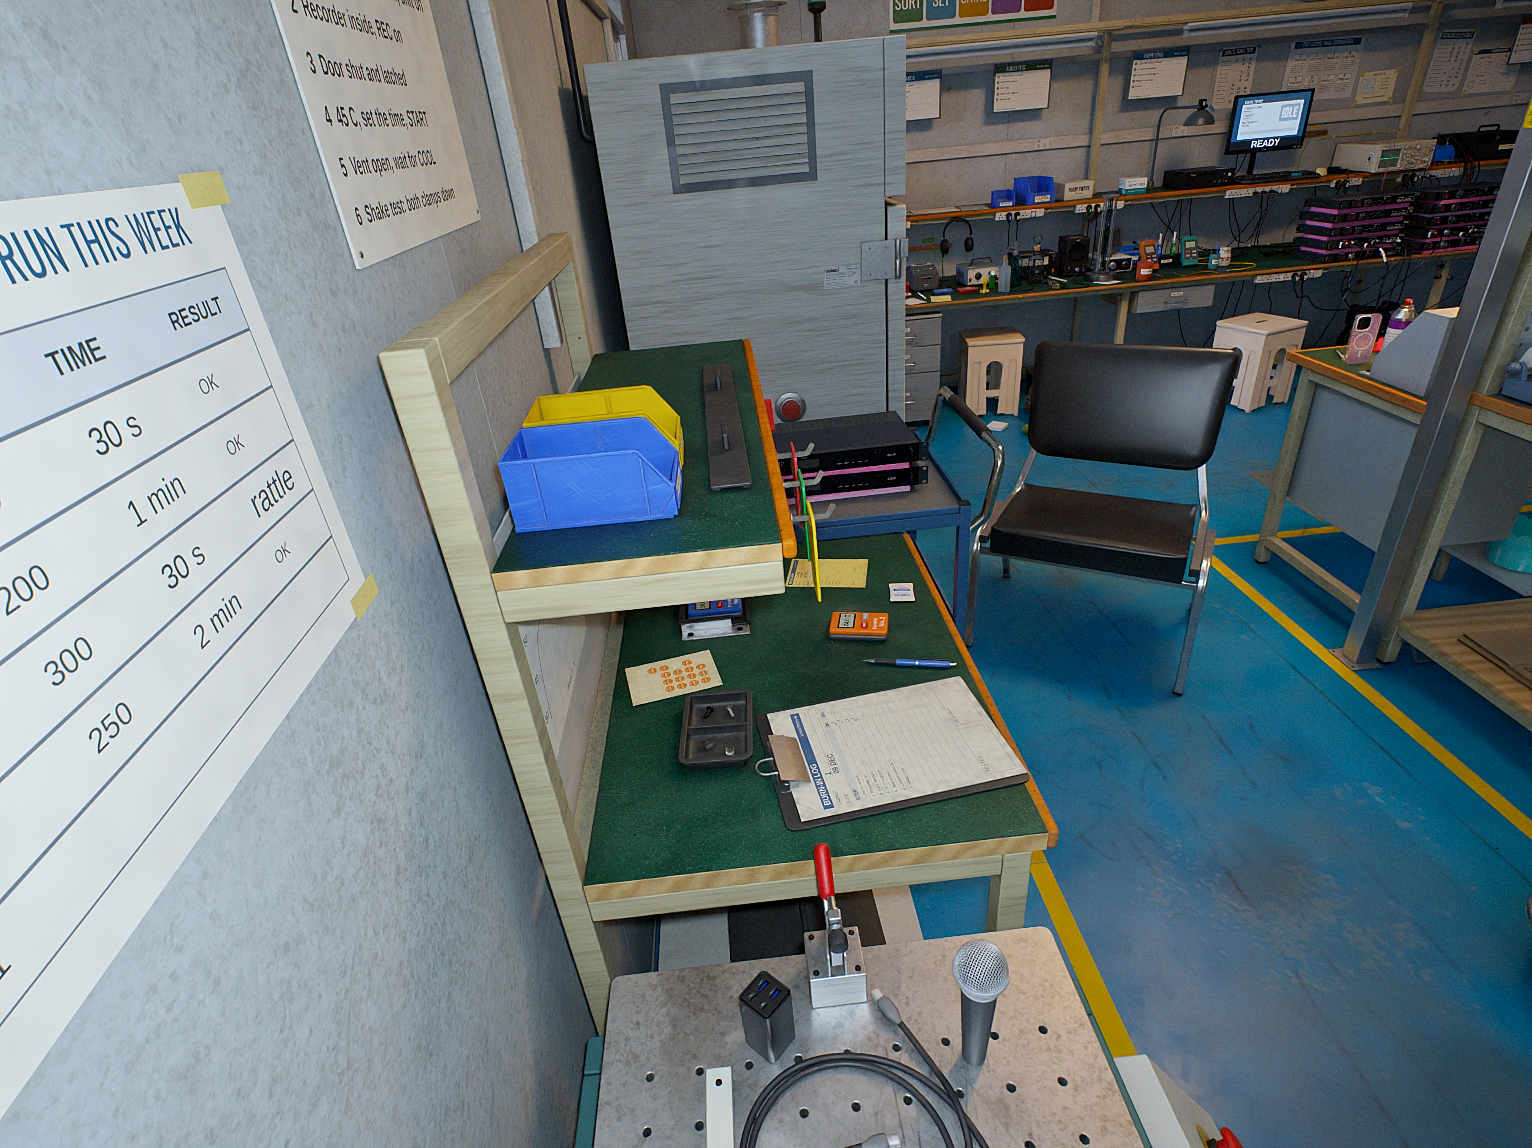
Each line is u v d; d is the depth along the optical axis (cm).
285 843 49.0
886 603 139.1
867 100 178.7
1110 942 171.5
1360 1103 141.0
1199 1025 154.9
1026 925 176.7
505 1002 83.2
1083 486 370.6
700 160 181.5
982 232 474.2
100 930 34.8
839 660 125.7
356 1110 53.6
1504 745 211.0
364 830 58.5
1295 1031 152.5
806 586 146.1
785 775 102.0
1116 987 162.8
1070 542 234.7
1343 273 501.7
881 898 163.3
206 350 46.1
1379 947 165.6
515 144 117.9
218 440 46.3
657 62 172.3
